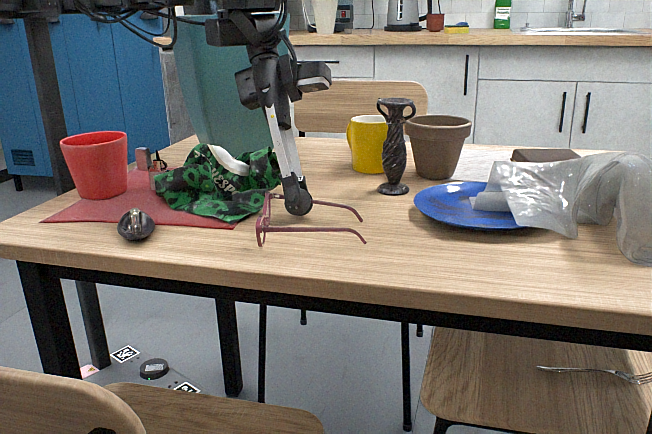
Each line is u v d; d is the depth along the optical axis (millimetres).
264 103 799
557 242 719
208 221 812
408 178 996
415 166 997
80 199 927
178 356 1772
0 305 2100
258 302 735
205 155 903
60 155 1245
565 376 920
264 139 1156
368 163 1015
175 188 862
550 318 579
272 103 795
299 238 751
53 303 848
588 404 853
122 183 930
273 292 723
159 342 1848
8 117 3232
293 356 1760
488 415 838
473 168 1039
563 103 2275
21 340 1871
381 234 758
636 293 589
